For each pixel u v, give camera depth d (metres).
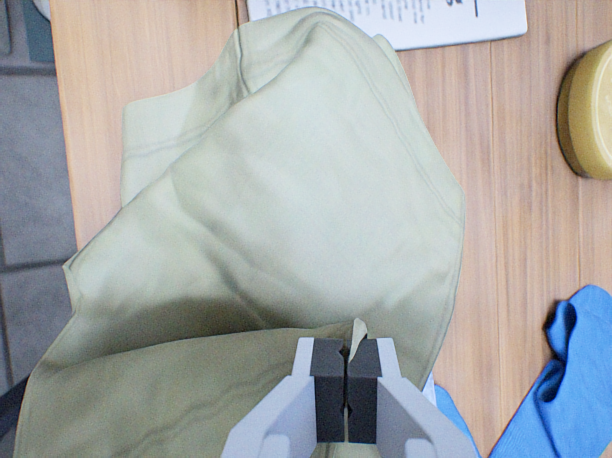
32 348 0.884
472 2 0.202
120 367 0.117
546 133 0.235
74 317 0.139
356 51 0.125
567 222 0.245
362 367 0.082
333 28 0.122
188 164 0.127
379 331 0.133
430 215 0.149
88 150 0.148
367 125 0.130
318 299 0.128
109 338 0.144
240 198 0.124
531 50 0.227
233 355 0.112
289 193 0.124
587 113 0.214
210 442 0.104
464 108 0.211
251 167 0.120
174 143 0.151
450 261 0.145
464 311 0.219
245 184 0.122
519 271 0.233
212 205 0.127
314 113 0.118
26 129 0.857
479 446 0.228
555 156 0.238
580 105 0.217
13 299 0.865
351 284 0.132
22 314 0.873
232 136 0.118
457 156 0.211
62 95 0.144
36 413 0.113
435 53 0.202
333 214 0.130
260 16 0.162
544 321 0.243
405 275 0.139
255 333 0.118
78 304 0.137
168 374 0.113
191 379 0.111
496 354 0.229
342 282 0.131
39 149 0.868
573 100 0.221
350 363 0.084
